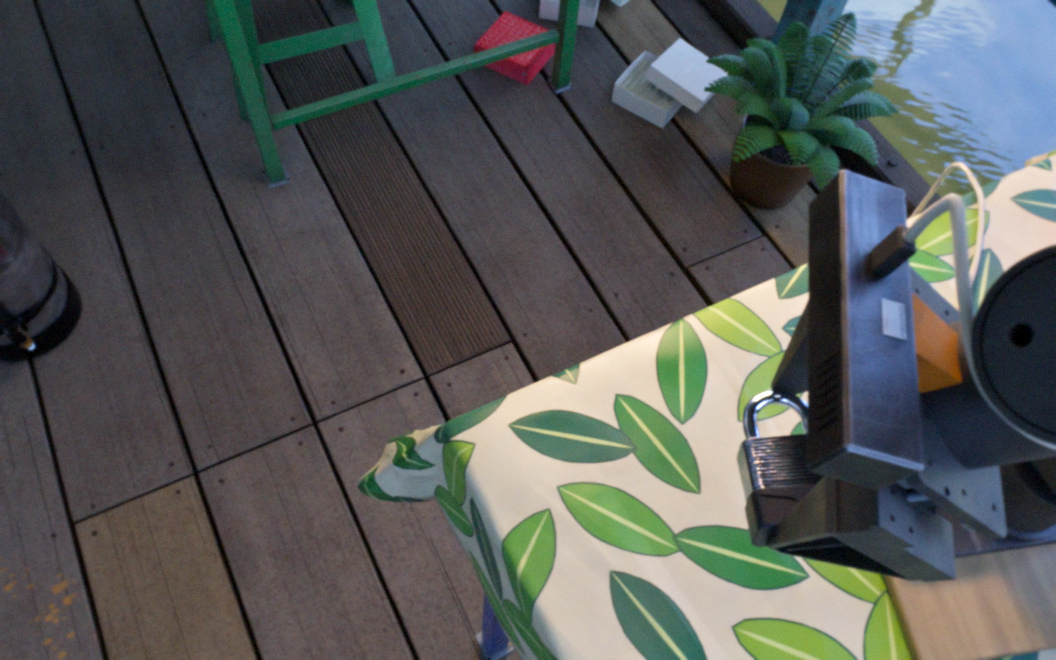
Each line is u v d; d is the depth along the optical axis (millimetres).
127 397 1388
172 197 1601
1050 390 239
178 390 1398
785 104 1402
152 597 1229
